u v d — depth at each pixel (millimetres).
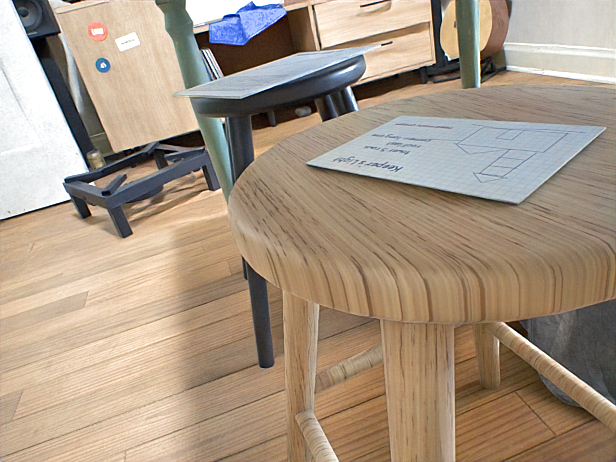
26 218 1837
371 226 217
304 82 622
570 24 1910
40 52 2026
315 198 262
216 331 914
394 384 223
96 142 2469
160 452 680
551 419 594
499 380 649
